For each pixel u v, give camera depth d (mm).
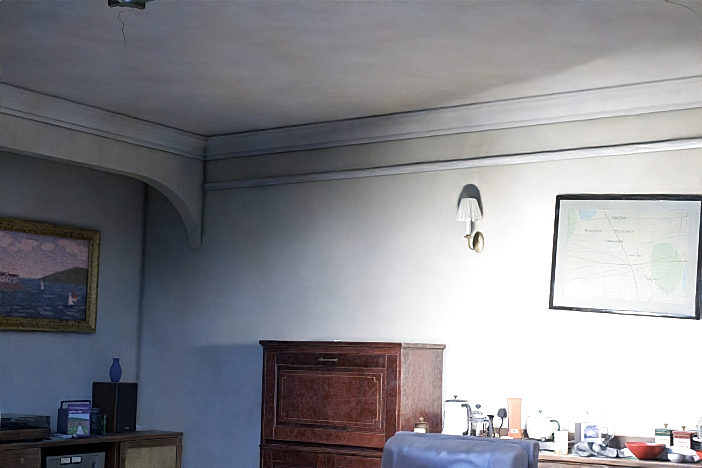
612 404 5446
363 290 6359
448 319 6021
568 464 5041
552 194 5747
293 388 6005
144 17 4530
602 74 5272
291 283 6663
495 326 5855
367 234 6384
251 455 6700
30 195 6637
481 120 5995
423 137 6236
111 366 6914
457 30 4612
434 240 6124
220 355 6924
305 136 6663
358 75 5397
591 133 5659
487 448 3789
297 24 4579
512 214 5867
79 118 6241
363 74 5375
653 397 5333
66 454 6267
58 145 6155
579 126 5701
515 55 4974
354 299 6389
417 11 4369
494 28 4572
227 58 5138
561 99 5669
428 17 4443
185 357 7090
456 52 4947
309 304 6570
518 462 3713
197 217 7092
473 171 6029
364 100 5928
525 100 5773
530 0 4202
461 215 5832
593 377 5516
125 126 6521
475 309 5933
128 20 4577
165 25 4636
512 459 3706
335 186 6551
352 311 6388
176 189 6939
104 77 5553
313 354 5949
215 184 7067
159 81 5610
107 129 6429
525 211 5825
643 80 5368
